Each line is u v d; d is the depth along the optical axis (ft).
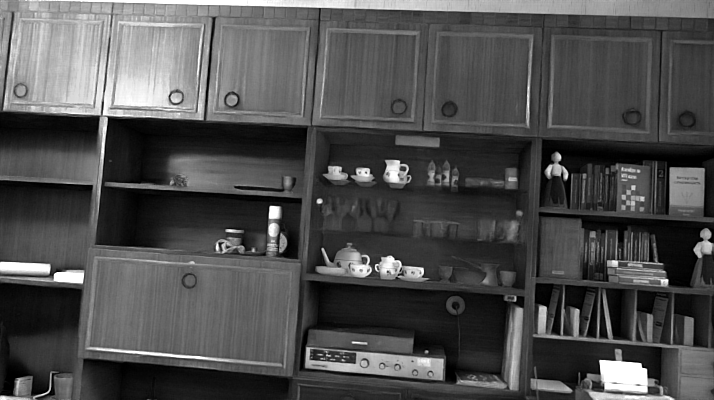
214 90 8.865
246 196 9.179
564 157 9.541
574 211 8.318
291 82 8.760
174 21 9.017
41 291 10.213
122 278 8.767
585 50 8.381
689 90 8.198
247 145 10.069
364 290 9.678
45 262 10.249
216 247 8.922
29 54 9.205
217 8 8.966
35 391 10.078
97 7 9.158
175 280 8.686
